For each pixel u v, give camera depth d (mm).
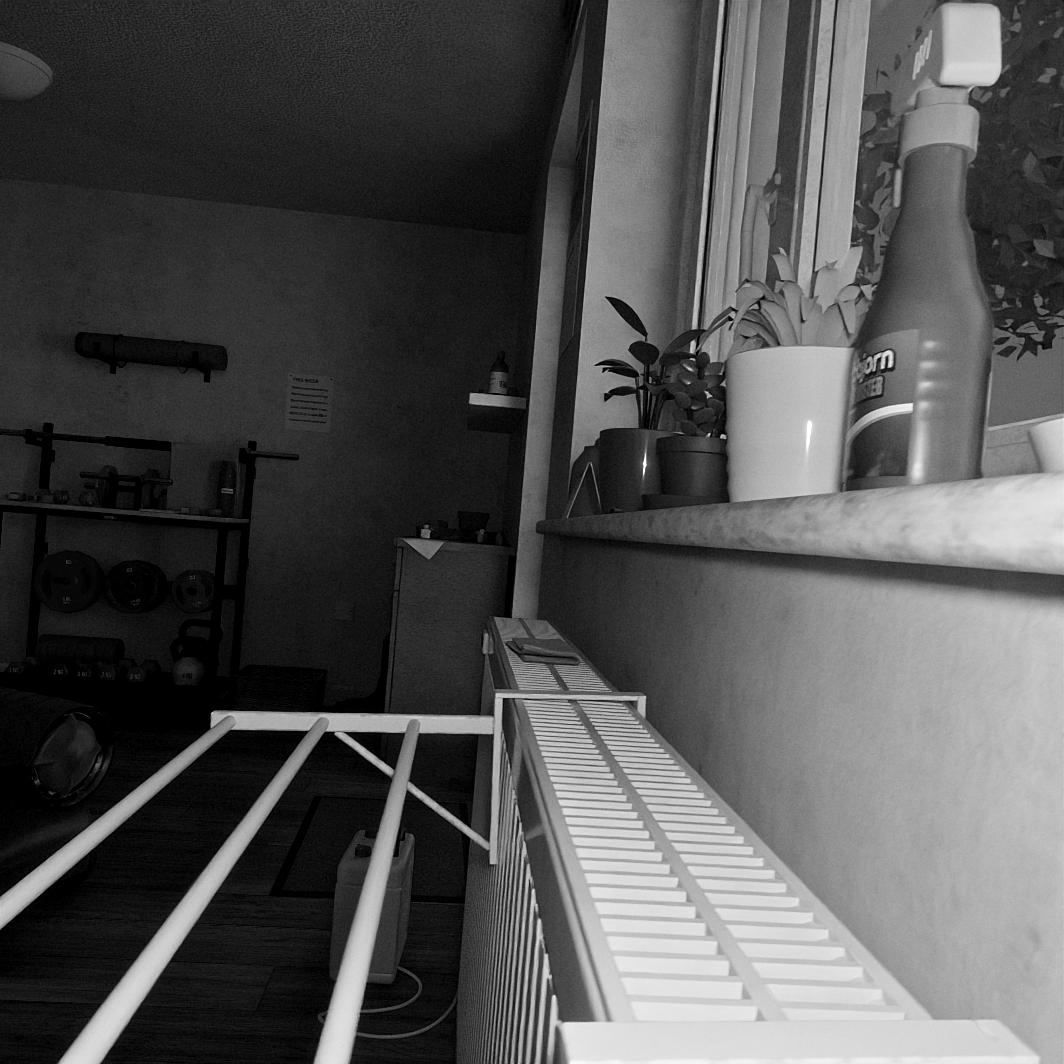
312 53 2712
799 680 478
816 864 438
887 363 388
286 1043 1484
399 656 3022
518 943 484
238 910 1962
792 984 271
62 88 3083
